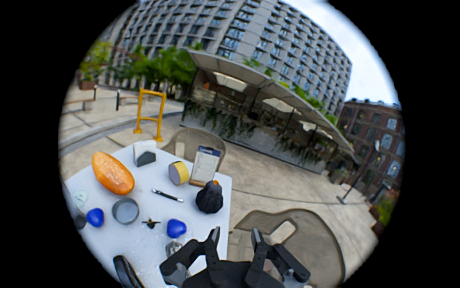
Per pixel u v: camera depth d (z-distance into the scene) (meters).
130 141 1.493
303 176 3.419
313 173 4.457
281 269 0.056
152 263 0.124
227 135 3.664
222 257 0.220
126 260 0.082
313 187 2.776
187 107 3.211
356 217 1.581
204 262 0.189
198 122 3.446
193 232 0.269
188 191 0.426
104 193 0.190
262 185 1.988
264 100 4.935
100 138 1.045
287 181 2.546
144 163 0.424
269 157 3.947
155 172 0.428
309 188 2.600
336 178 4.067
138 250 0.133
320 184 3.309
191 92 3.148
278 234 1.002
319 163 4.421
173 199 0.347
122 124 1.785
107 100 2.944
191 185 0.467
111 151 1.029
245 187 1.753
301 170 4.057
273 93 2.962
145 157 0.419
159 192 0.336
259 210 0.570
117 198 0.216
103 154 0.230
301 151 3.942
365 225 1.170
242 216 1.161
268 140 3.804
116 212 0.176
